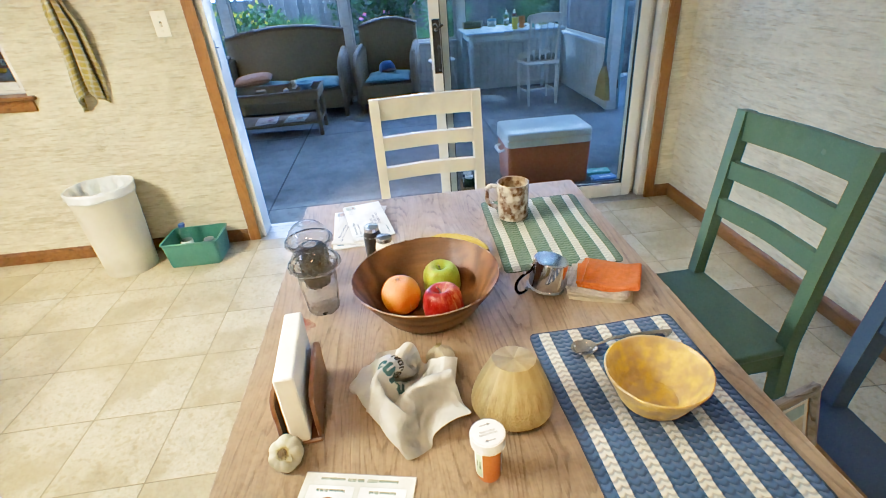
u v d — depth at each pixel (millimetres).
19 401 1908
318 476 652
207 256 2724
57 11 2269
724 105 2496
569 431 691
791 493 591
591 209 1307
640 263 1044
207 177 2783
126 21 2376
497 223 1268
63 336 2255
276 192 3647
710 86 2590
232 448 705
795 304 1183
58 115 2547
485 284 941
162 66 2485
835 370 1048
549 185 1468
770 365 1250
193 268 2727
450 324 866
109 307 2440
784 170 2149
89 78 2417
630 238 2683
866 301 1835
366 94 5480
